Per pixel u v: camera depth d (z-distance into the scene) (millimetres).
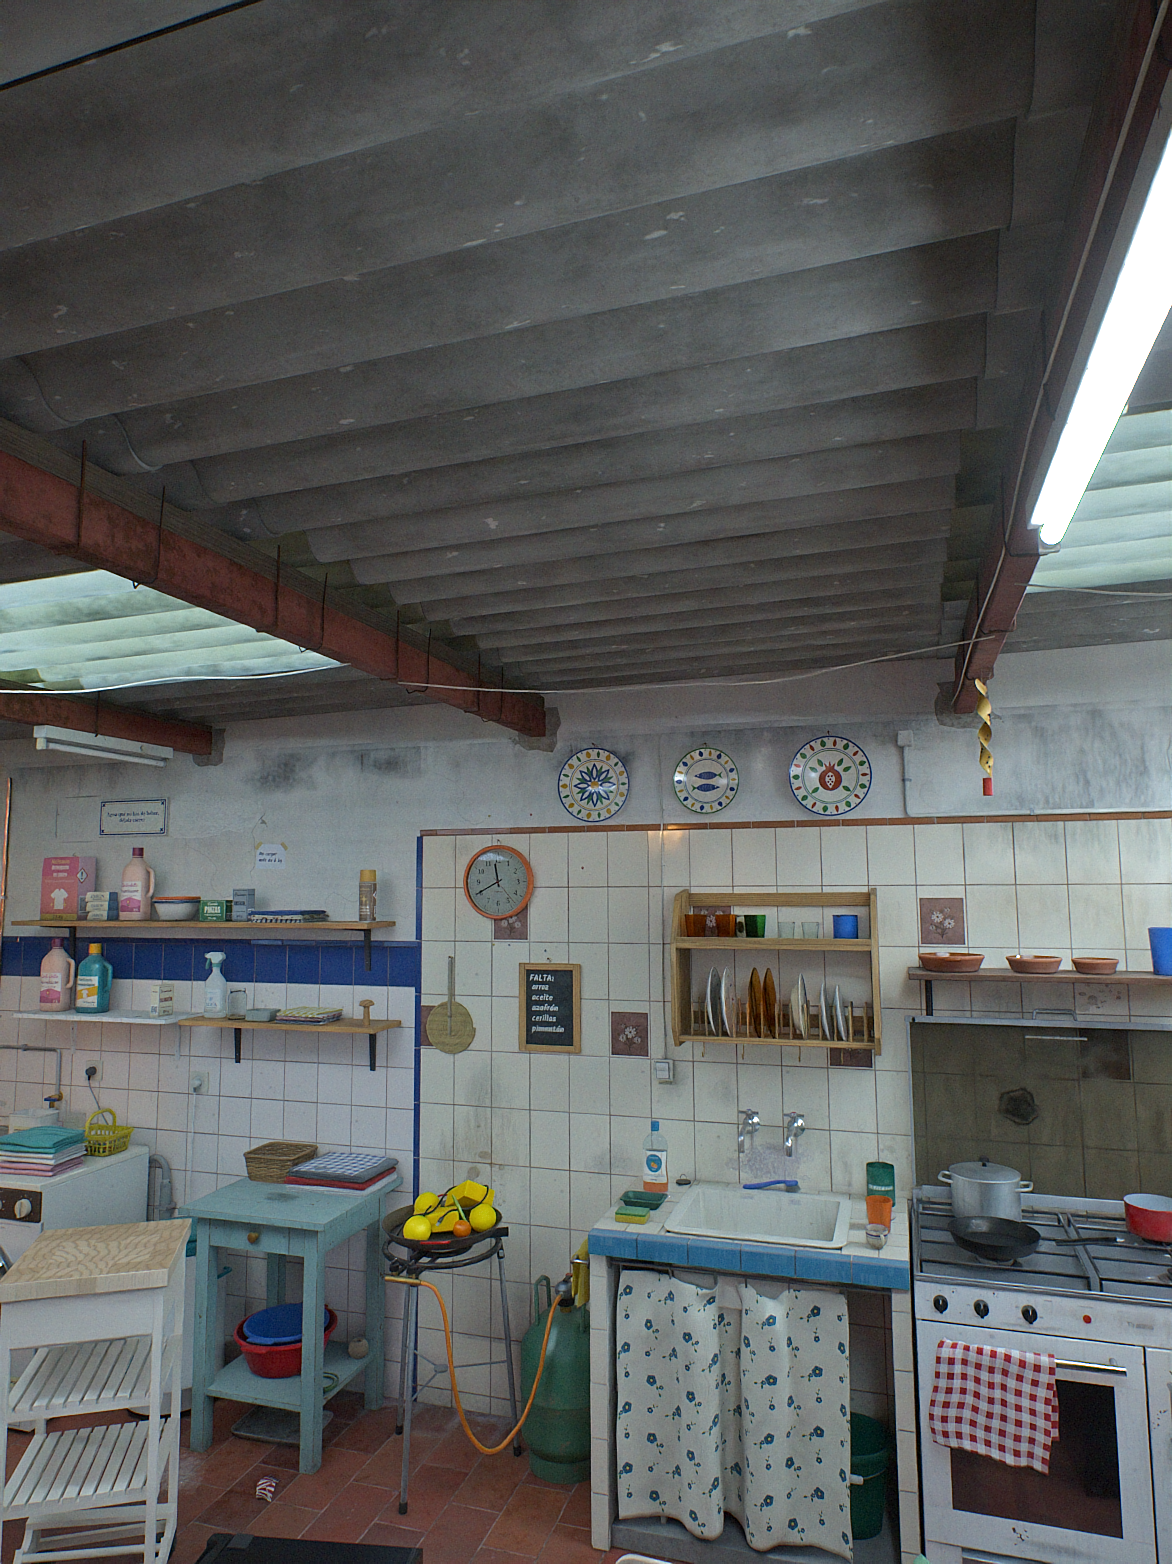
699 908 3472
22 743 4496
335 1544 2036
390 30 890
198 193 1042
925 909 3243
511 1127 3605
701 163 1014
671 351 1378
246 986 4008
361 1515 2967
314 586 2262
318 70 921
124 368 1425
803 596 2551
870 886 3304
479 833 3753
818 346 1454
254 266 1169
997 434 1716
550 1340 3178
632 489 1918
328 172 1083
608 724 3642
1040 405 1252
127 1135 3917
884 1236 2722
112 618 2574
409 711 3902
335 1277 3761
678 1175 3404
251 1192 3532
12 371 1456
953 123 963
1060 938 3112
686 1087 3425
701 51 881
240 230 1149
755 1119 3333
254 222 1140
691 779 3520
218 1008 3877
